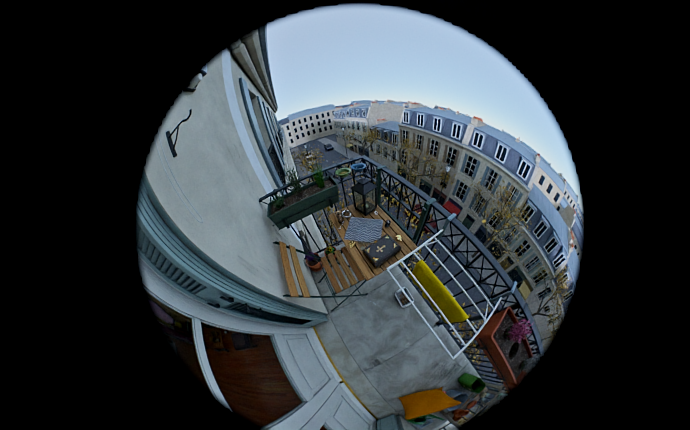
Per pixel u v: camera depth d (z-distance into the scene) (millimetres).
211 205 280
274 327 598
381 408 421
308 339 886
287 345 592
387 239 764
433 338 882
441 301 419
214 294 226
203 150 217
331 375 683
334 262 1060
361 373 748
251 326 420
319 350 880
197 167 196
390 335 985
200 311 177
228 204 401
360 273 984
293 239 1412
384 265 713
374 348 917
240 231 451
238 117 549
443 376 559
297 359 551
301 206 825
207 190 262
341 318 1138
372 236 838
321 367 698
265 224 786
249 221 569
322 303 1201
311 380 463
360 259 750
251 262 450
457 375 506
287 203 833
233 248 359
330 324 1101
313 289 1194
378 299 1235
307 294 669
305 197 844
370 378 703
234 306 311
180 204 125
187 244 148
